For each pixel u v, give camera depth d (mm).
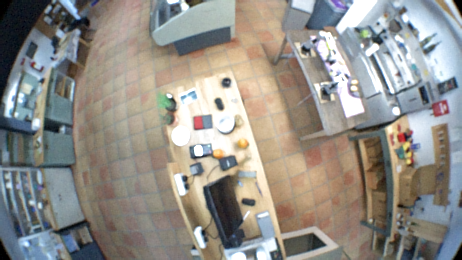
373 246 1626
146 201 1932
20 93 796
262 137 2069
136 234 1837
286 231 1863
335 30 1760
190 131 1174
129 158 2026
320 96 1349
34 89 1198
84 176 1963
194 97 1212
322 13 1740
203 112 1196
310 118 2107
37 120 1151
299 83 2188
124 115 2127
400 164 1141
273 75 2204
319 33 1091
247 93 2160
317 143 2052
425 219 695
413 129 1152
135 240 1816
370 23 1277
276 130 2082
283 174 1994
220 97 1213
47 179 1226
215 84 1230
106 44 2389
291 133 2075
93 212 1860
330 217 1874
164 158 2030
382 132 1319
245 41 2301
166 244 1827
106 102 2168
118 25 2472
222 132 1134
